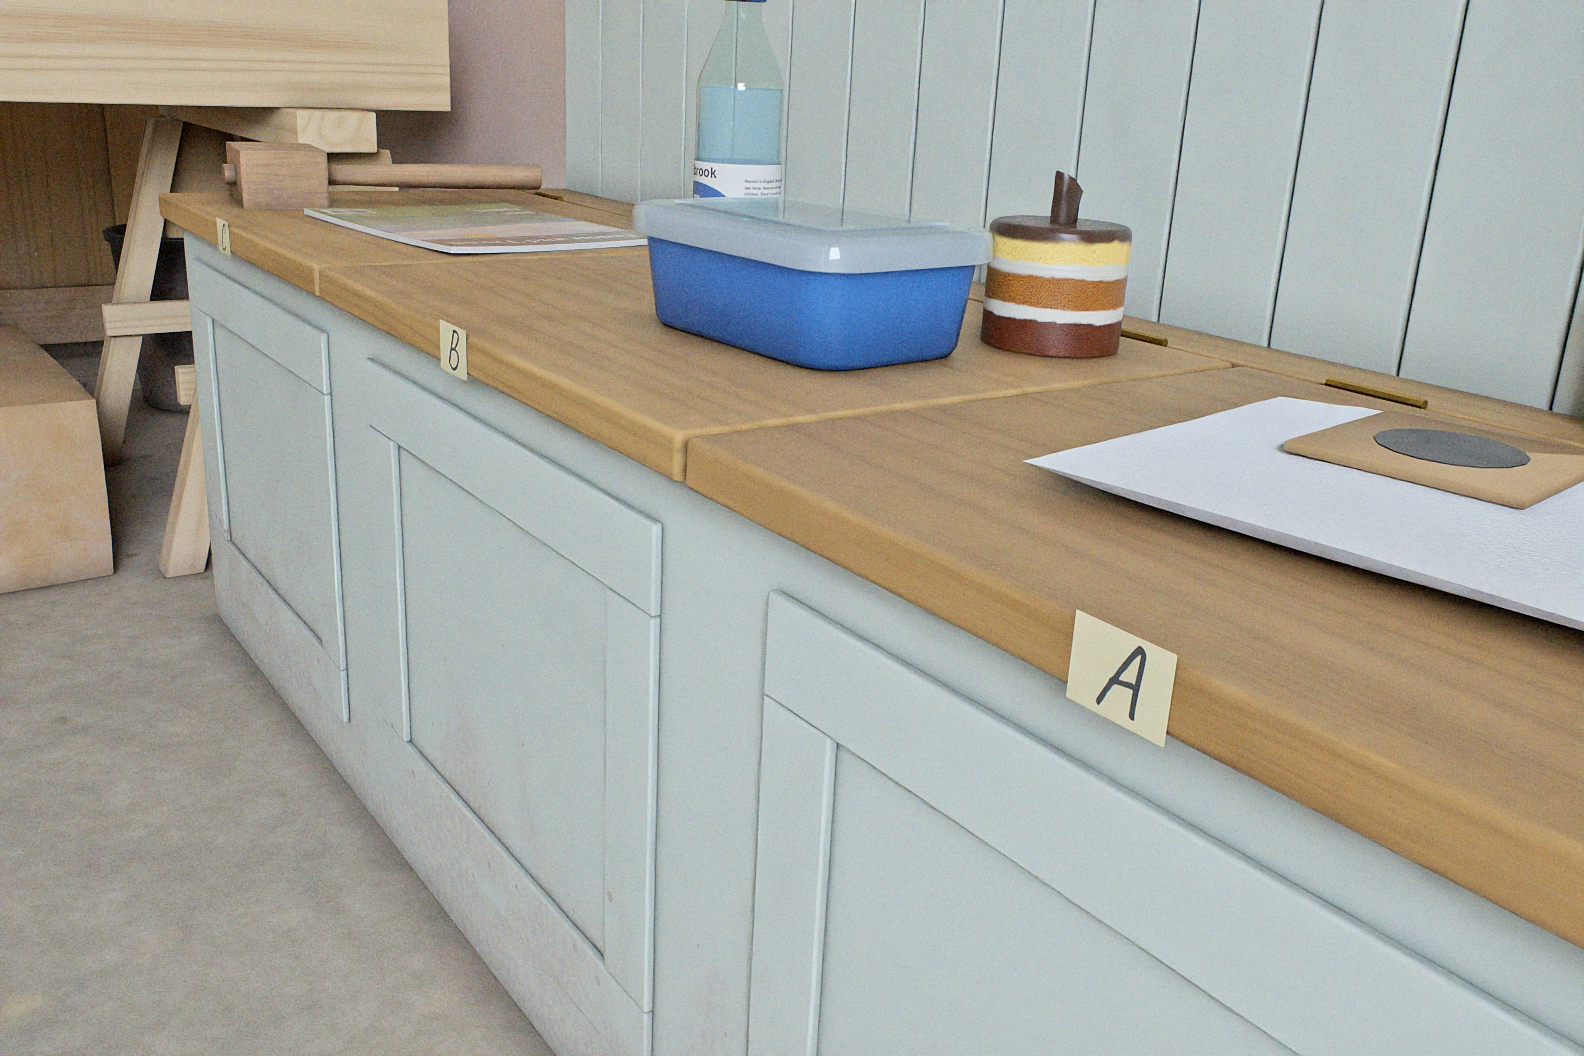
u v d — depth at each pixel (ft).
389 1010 3.111
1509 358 2.533
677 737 2.325
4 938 3.286
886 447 2.018
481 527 2.904
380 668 3.553
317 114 5.100
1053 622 1.449
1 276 8.671
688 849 2.350
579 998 2.786
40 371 5.626
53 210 8.733
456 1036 3.040
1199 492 1.681
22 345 6.046
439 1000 3.152
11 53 4.664
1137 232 3.192
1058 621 1.443
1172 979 1.483
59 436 5.223
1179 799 1.438
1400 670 1.334
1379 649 1.381
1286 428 1.902
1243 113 2.916
